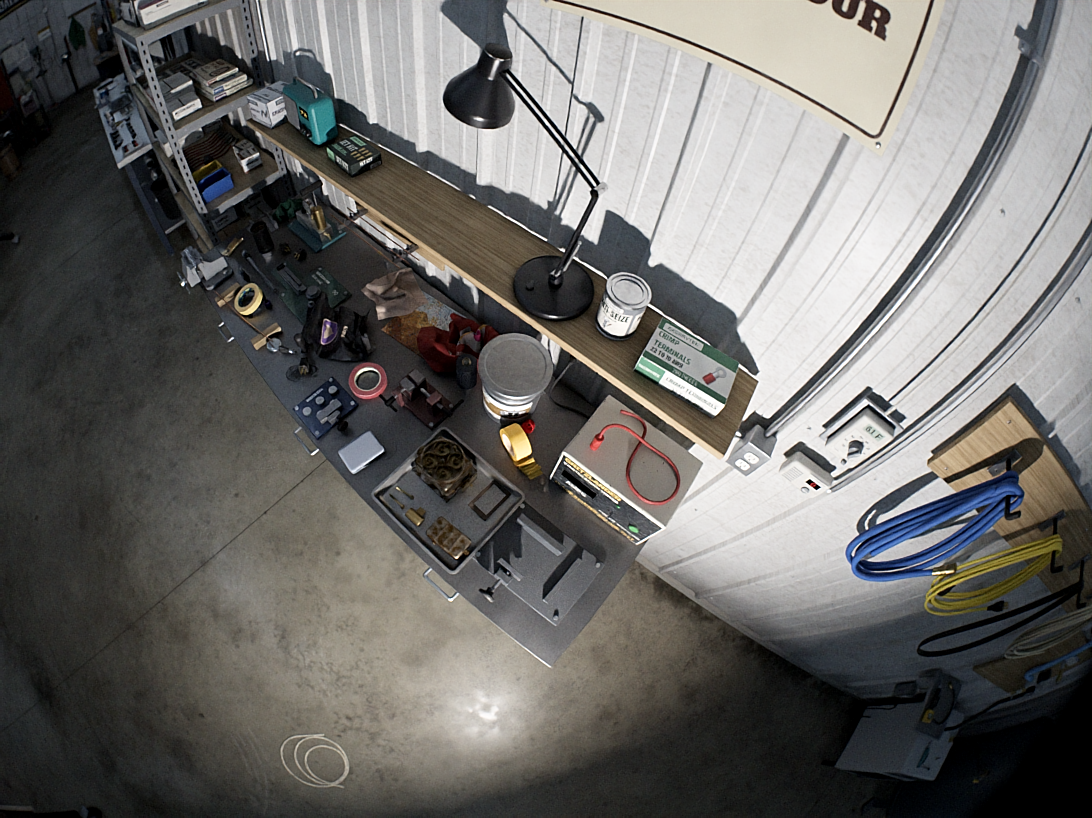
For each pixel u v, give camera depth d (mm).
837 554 830
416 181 1150
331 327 1408
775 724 1101
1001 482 335
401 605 1601
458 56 883
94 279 2702
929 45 279
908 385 539
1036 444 292
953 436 482
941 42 271
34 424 1840
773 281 658
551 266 935
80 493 1652
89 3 5357
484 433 1202
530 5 692
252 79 1628
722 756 1049
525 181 979
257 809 803
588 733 1224
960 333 423
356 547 1755
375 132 1267
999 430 367
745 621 1425
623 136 739
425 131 1113
